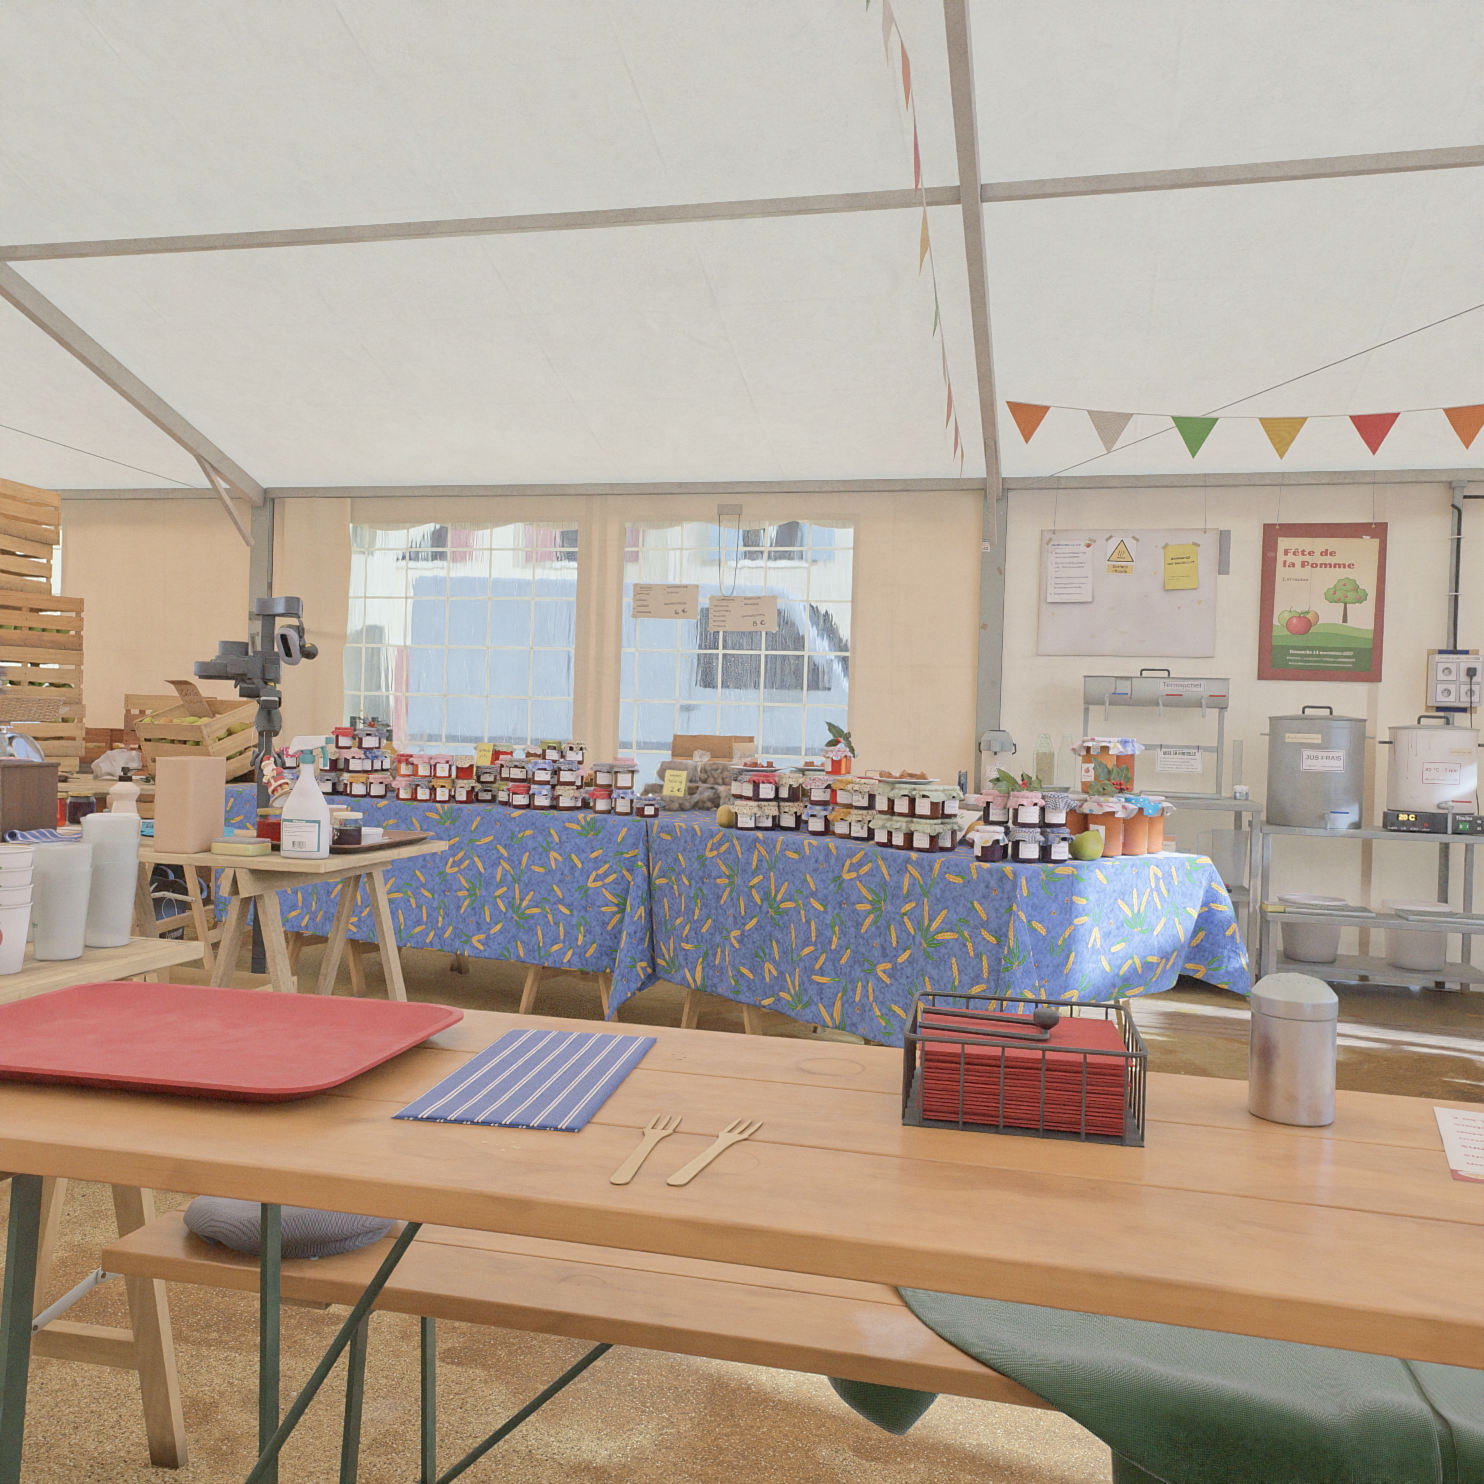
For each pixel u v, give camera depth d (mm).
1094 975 3362
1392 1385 1284
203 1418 2057
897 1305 1431
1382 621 6043
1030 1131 1049
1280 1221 878
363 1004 1349
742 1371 2247
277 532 7437
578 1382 2194
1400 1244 847
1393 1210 908
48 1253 1650
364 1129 1007
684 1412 2110
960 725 6520
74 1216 2846
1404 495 6038
